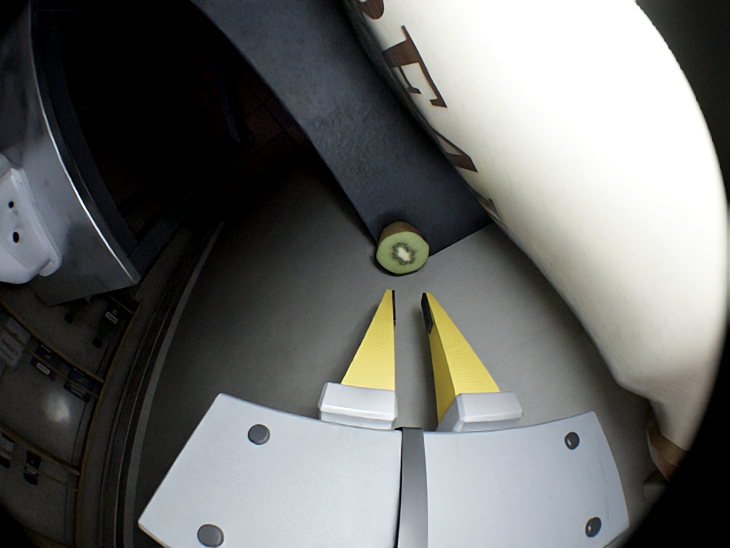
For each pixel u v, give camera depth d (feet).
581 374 0.342
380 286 0.993
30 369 0.840
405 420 0.594
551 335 0.465
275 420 0.188
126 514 0.690
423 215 0.783
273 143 3.032
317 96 0.517
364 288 1.040
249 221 2.847
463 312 0.701
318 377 0.876
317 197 2.026
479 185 0.244
